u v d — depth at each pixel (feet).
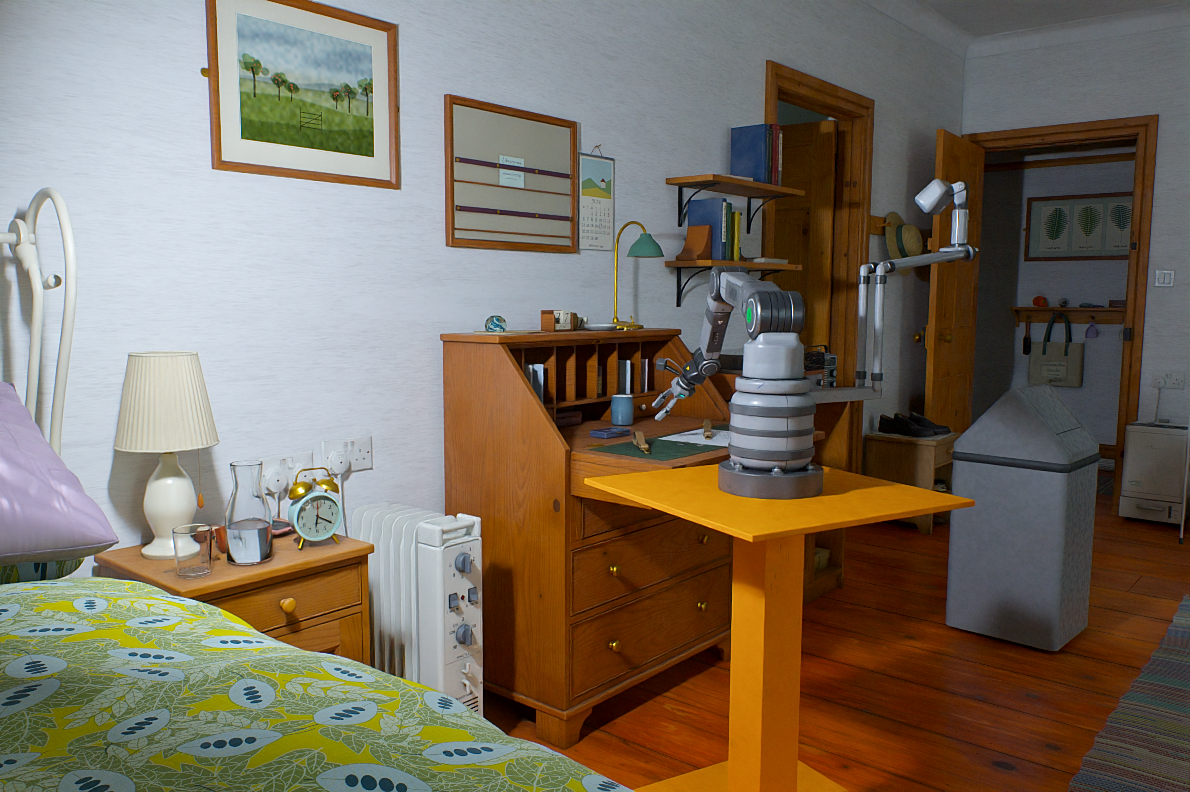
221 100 6.771
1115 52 16.309
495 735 3.049
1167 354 16.175
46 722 2.719
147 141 6.415
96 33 6.116
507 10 8.853
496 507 8.155
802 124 15.228
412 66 8.063
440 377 8.564
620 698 8.840
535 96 9.222
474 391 8.216
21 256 5.406
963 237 6.645
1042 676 9.408
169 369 5.979
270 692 3.046
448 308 8.575
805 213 15.353
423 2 8.101
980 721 8.397
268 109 7.054
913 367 17.127
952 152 16.168
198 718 2.842
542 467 7.759
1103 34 16.391
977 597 10.442
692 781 7.246
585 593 7.929
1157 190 16.073
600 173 10.019
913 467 15.078
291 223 7.296
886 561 13.475
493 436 8.107
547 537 7.787
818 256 15.254
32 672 3.153
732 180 10.838
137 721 2.797
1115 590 12.188
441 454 8.643
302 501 6.326
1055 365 21.106
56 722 2.727
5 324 5.841
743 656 6.176
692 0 11.087
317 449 7.628
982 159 17.736
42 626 3.628
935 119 17.039
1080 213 20.829
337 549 6.384
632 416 9.230
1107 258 20.528
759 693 6.054
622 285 10.485
